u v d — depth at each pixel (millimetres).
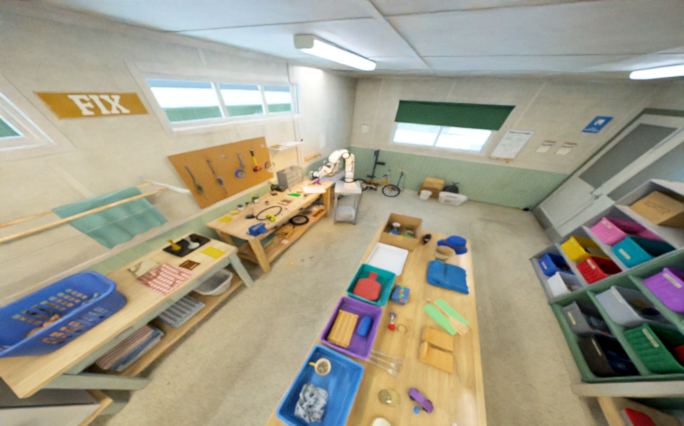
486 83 3103
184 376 1588
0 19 814
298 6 753
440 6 702
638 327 1508
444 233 3369
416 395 946
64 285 1179
